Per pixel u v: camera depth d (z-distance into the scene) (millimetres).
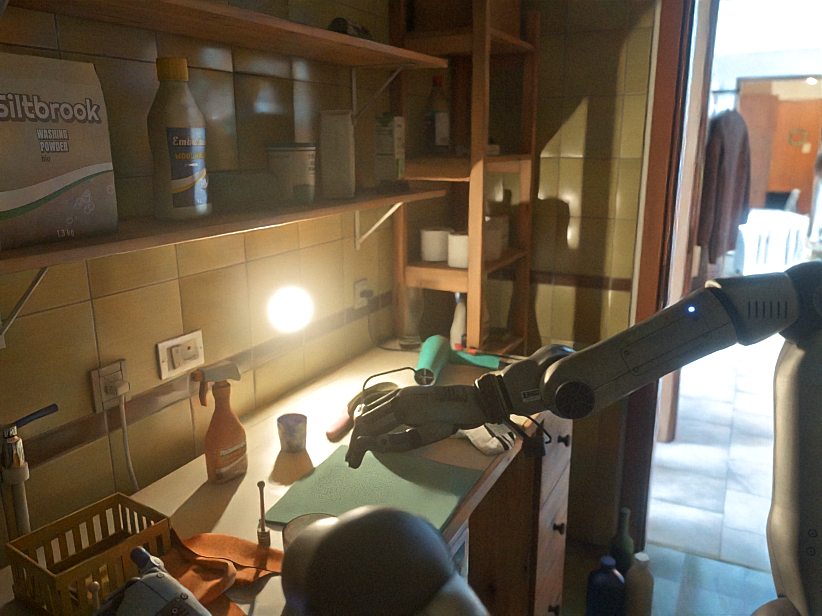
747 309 707
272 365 1614
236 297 1472
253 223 1161
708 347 726
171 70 1094
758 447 3369
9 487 1047
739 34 7355
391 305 2137
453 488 1199
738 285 719
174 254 1298
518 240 2374
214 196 1243
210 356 1419
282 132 1551
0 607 906
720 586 2326
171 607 686
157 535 952
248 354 1529
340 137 1506
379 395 1451
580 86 2215
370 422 824
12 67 822
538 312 2461
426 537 413
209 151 1351
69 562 982
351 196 1546
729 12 6722
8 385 1028
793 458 701
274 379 1627
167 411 1327
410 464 1290
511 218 2425
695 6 2048
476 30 1808
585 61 2190
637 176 2199
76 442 1147
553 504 1797
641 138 2166
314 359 1774
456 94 2355
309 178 1380
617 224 2262
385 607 381
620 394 741
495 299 2526
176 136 1099
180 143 1107
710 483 3021
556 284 2406
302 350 1720
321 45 1378
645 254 2237
